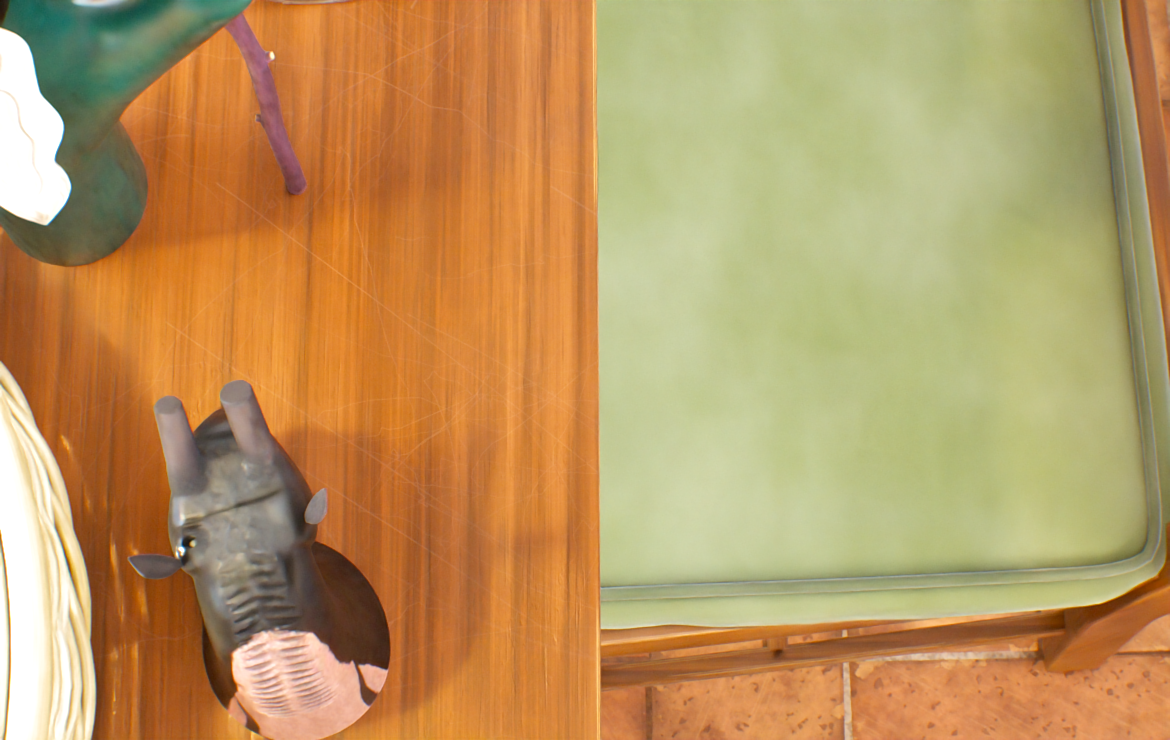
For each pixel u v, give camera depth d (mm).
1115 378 930
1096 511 912
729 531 911
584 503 586
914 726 1334
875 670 1343
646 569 905
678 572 906
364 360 595
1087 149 961
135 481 584
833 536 910
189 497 501
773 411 920
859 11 971
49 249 582
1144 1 1002
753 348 927
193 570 499
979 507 913
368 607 568
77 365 593
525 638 576
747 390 922
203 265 601
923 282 936
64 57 473
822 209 944
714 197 946
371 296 600
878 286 935
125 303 598
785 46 965
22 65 458
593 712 571
